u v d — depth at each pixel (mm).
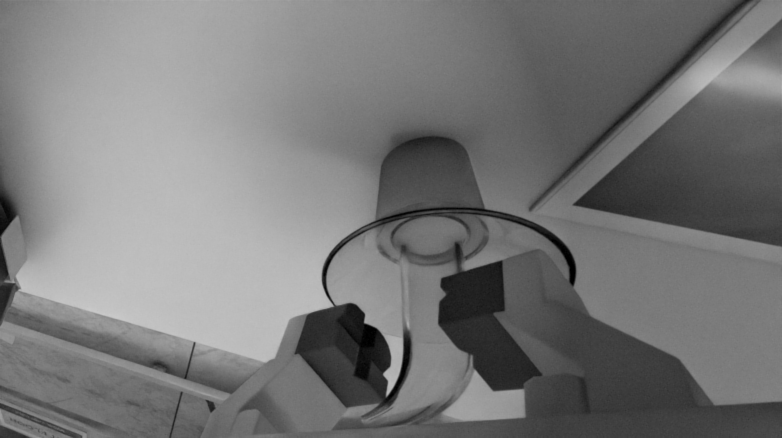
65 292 253
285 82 131
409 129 127
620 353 59
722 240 114
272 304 195
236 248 182
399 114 125
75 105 165
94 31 143
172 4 129
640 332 140
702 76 95
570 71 105
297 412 106
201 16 128
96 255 220
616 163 111
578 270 135
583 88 106
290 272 179
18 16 150
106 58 148
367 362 104
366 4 111
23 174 201
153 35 137
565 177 118
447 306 86
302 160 145
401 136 129
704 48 93
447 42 110
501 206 131
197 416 2163
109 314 251
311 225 160
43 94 167
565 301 79
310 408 106
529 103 112
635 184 113
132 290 228
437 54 112
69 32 147
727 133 100
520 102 112
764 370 133
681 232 116
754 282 119
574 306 80
